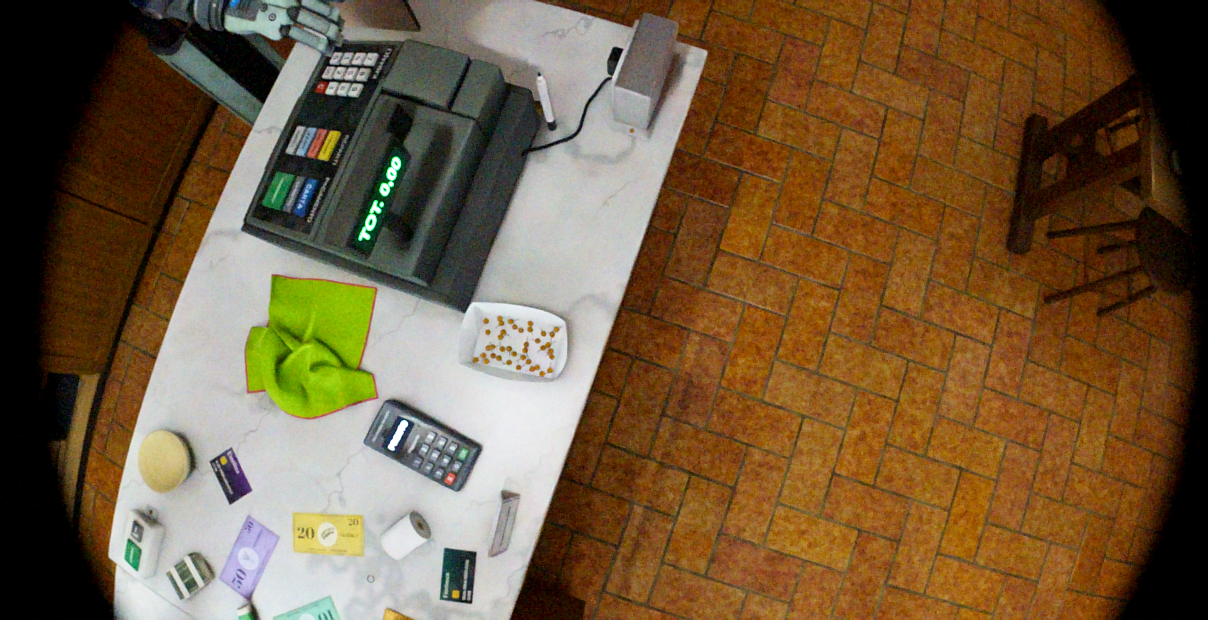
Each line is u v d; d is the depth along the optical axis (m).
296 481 0.802
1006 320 1.768
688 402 1.730
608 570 1.662
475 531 0.794
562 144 0.875
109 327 1.609
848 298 1.776
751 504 1.688
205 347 0.830
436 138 0.689
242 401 0.818
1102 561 1.652
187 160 1.823
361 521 0.794
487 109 0.715
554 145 0.875
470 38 0.902
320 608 0.775
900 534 1.675
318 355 0.795
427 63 0.695
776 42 1.902
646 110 0.810
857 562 1.662
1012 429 1.718
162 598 0.800
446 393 0.821
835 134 1.854
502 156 0.759
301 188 0.697
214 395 0.819
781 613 1.642
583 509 1.685
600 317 0.837
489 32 0.903
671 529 1.679
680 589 1.653
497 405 0.819
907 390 1.736
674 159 1.840
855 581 1.654
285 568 0.784
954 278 1.787
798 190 1.826
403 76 0.692
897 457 1.707
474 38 0.902
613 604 1.646
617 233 0.855
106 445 1.701
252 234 0.744
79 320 1.466
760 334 1.760
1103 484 1.689
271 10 0.460
